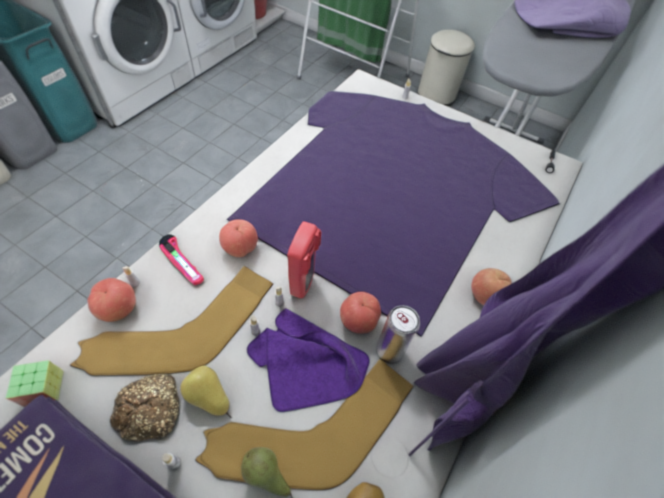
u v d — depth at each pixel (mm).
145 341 816
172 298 878
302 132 1211
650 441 280
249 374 795
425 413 773
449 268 959
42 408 681
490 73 1294
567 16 1416
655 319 358
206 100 2543
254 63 2802
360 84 1366
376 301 825
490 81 2618
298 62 2841
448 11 2481
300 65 2665
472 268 968
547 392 498
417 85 2768
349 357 796
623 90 1263
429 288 924
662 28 1226
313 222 1014
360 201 1063
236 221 915
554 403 461
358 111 1276
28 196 2031
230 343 828
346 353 798
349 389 783
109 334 819
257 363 804
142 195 2077
